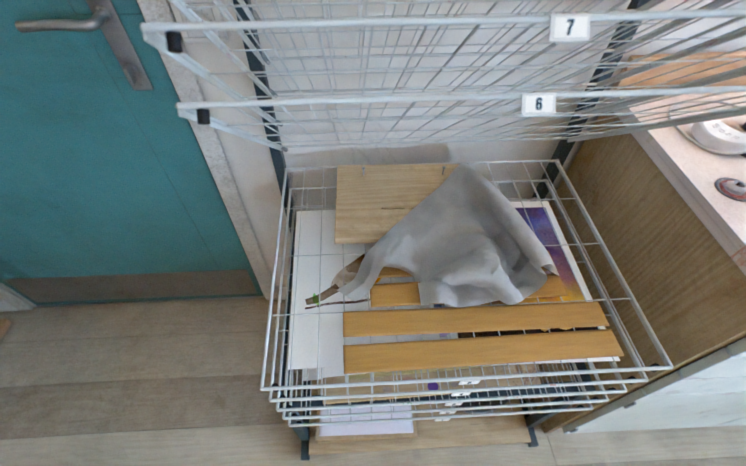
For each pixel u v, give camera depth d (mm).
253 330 1410
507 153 971
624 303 813
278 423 1213
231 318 1440
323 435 1101
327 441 1106
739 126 728
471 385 766
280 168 902
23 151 894
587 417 982
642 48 768
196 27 282
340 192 816
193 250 1235
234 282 1402
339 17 628
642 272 759
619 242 821
